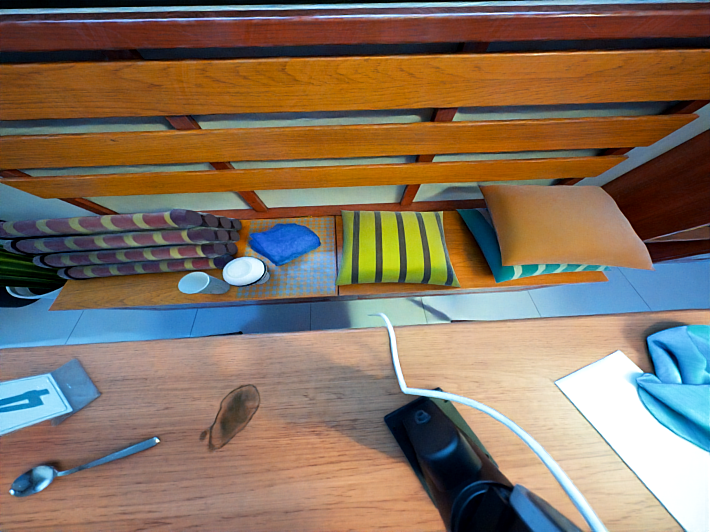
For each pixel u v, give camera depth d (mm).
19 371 233
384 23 264
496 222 539
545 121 425
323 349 244
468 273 623
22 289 782
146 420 212
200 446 202
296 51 319
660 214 600
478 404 162
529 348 245
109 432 207
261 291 595
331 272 624
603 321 260
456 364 236
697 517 178
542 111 440
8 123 403
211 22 255
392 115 431
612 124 441
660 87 369
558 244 456
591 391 222
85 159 455
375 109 381
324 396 222
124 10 269
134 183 539
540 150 504
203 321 955
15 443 203
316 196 704
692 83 365
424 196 740
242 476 191
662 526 176
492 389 225
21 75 301
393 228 578
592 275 620
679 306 987
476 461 147
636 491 186
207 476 191
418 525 177
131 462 196
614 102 393
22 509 181
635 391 223
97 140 411
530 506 102
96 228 460
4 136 399
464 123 421
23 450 200
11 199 631
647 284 1042
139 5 274
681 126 456
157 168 539
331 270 627
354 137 437
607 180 705
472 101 375
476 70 327
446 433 160
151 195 649
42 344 907
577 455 198
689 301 999
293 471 193
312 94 348
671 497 183
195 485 189
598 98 383
